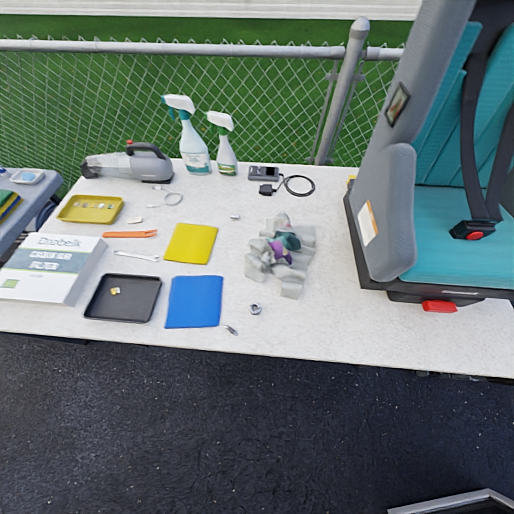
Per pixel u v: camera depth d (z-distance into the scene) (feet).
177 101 2.035
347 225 2.294
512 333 1.700
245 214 2.384
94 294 1.816
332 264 2.040
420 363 1.589
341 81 2.894
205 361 3.740
